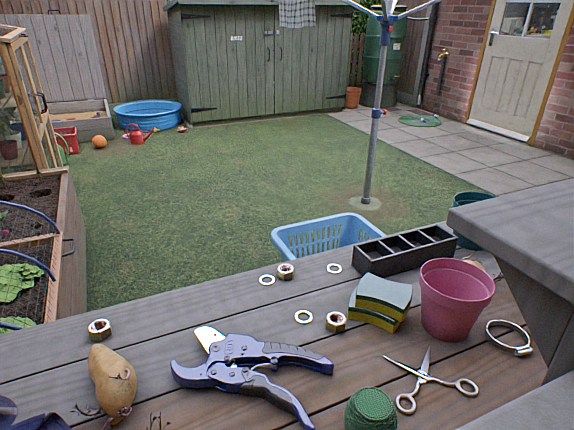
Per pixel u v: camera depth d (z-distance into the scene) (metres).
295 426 0.514
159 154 3.833
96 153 3.838
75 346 0.628
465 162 3.723
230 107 4.694
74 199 2.305
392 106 5.604
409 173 3.475
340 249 0.878
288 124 4.800
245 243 2.454
